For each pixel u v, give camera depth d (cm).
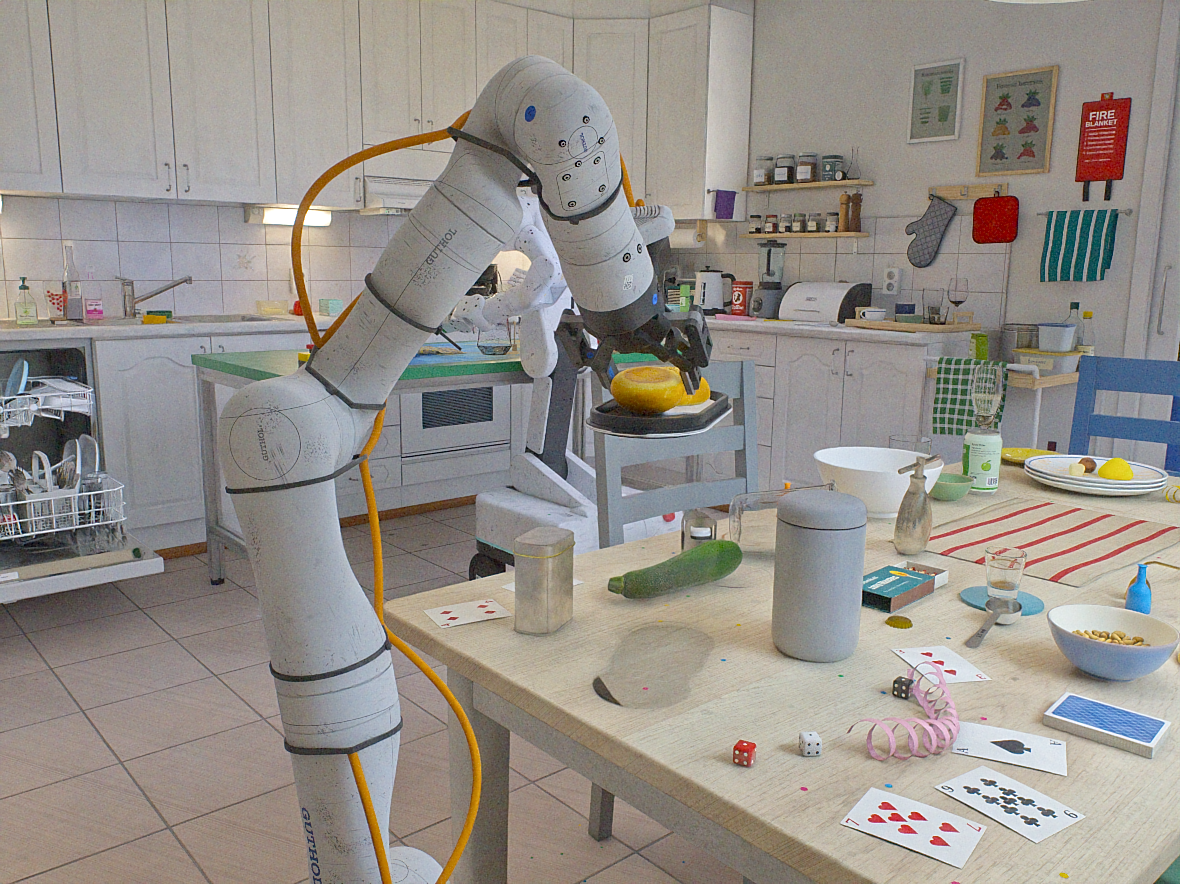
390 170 431.2
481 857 117.3
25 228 370.0
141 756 224.3
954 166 406.3
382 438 417.6
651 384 90.6
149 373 350.5
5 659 276.7
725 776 77.1
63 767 218.6
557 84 67.1
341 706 73.4
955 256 409.5
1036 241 384.0
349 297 462.5
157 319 381.0
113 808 202.6
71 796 207.0
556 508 304.7
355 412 77.6
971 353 356.3
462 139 71.1
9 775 214.9
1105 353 369.0
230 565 364.3
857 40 434.2
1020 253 389.3
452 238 69.8
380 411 80.1
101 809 202.2
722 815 74.2
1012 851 67.7
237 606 321.4
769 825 70.7
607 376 94.0
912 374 365.3
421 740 233.2
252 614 314.3
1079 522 155.4
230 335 368.1
